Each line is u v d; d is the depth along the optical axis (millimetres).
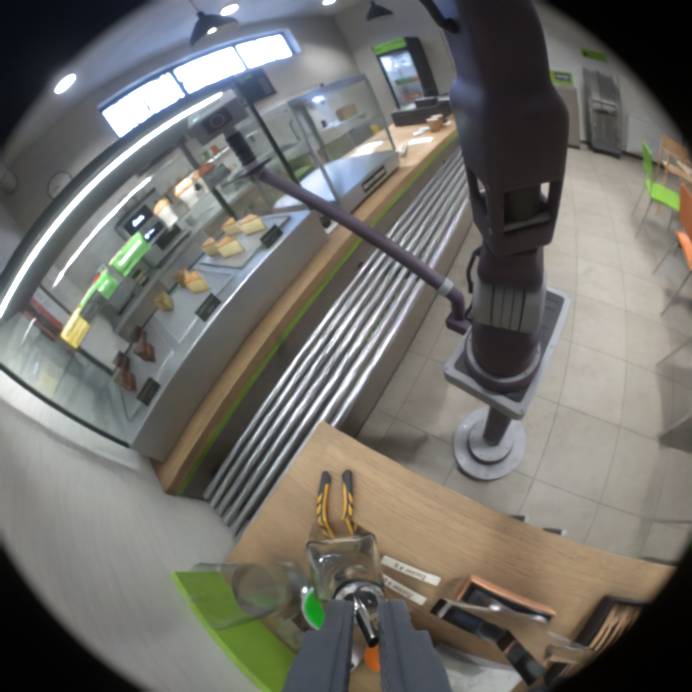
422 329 1666
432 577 291
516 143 98
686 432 546
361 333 763
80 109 920
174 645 161
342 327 806
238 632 257
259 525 445
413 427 1351
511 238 169
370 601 97
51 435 343
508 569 255
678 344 765
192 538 484
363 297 843
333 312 867
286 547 402
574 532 707
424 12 1696
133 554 291
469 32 53
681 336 763
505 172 117
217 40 799
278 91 2485
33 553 99
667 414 677
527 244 174
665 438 632
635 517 554
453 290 429
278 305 809
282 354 833
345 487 422
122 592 191
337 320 835
